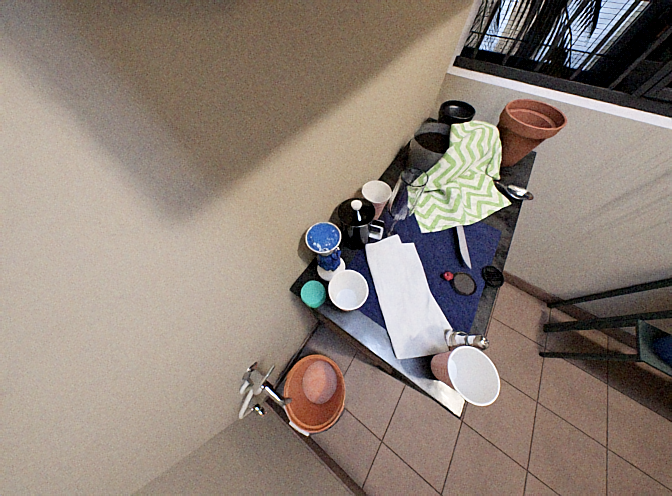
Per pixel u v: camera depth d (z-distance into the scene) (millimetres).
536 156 742
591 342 1115
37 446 170
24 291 119
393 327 420
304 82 214
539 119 624
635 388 1009
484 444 912
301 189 312
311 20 185
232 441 600
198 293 239
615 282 907
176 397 311
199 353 303
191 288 226
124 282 163
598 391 1005
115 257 149
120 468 282
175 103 133
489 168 638
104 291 154
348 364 1074
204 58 134
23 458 166
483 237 539
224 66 146
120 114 115
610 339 1121
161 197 155
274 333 564
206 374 354
